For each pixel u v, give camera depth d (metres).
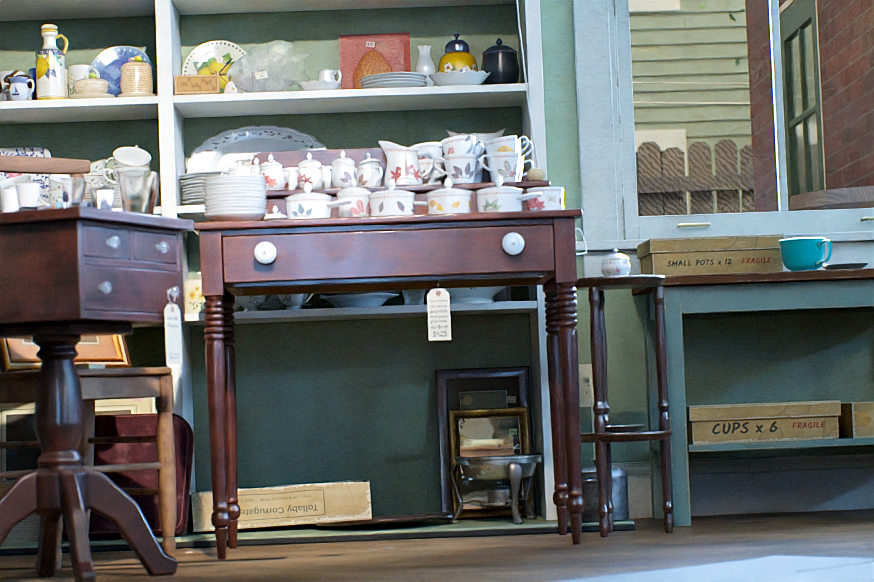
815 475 5.740
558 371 5.130
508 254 4.780
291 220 4.754
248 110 5.665
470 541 5.020
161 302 4.287
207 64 5.746
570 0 5.806
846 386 5.769
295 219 4.756
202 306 5.458
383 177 5.216
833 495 5.738
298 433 5.723
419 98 5.566
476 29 5.795
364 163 5.110
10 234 4.084
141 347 5.725
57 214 4.020
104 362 5.038
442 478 5.657
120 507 4.270
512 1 5.765
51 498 4.190
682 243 5.477
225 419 4.762
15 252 4.078
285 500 5.400
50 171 5.143
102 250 4.098
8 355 4.831
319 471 5.719
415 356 5.743
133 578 4.265
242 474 5.713
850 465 5.745
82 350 5.013
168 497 4.836
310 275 4.765
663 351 5.059
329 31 5.784
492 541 4.989
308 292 5.150
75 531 4.080
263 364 5.731
